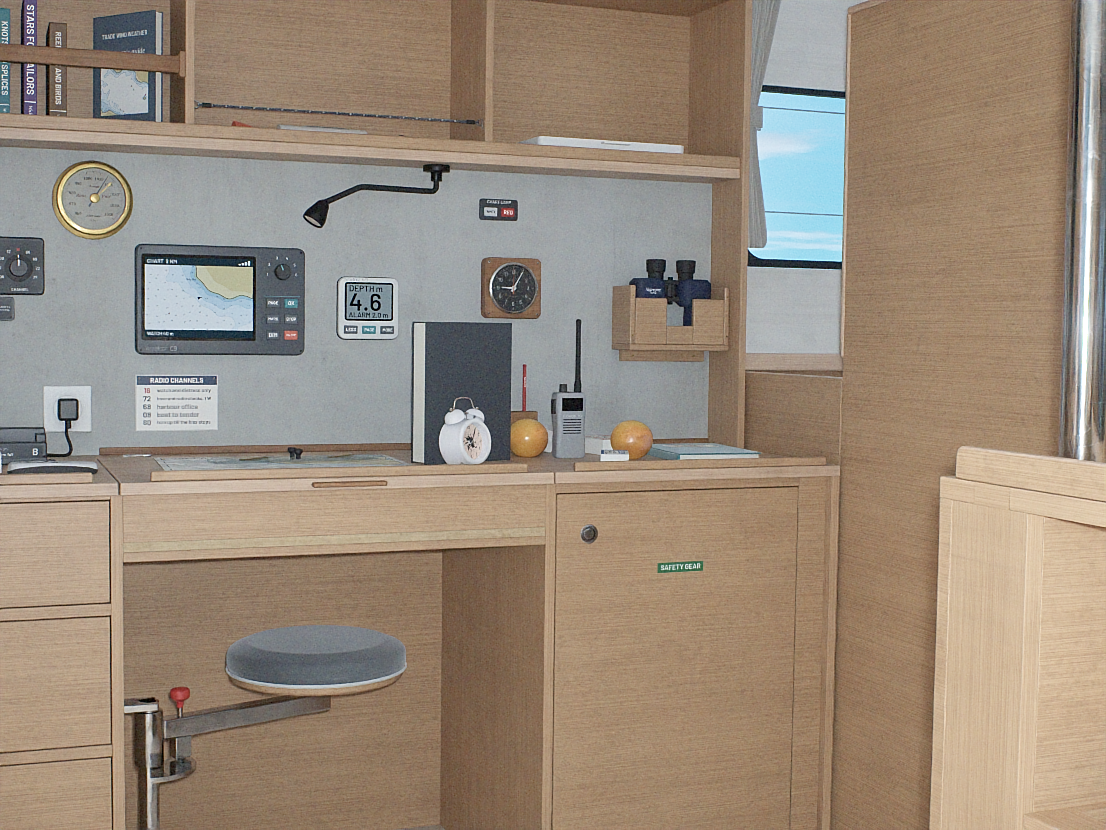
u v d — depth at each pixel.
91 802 2.274
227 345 2.759
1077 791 1.194
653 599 2.607
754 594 2.682
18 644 2.221
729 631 2.667
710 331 3.043
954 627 1.247
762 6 3.257
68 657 2.249
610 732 2.592
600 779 2.590
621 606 2.585
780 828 2.731
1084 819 1.160
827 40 3.358
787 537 2.700
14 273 2.597
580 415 2.779
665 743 2.633
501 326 2.694
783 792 2.729
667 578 2.615
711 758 2.669
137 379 2.719
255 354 2.781
